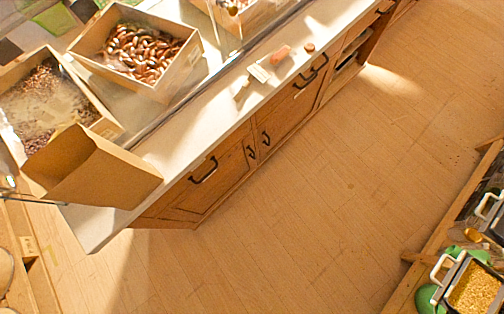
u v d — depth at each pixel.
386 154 1.385
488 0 1.740
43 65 0.623
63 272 1.286
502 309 0.637
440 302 0.613
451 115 1.440
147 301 1.206
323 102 1.361
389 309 0.979
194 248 1.280
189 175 0.680
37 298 1.229
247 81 0.614
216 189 1.011
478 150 1.342
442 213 1.250
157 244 1.301
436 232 1.085
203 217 1.165
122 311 1.198
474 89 1.491
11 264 1.164
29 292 1.133
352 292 1.154
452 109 1.454
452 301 0.604
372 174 1.349
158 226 0.785
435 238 1.060
